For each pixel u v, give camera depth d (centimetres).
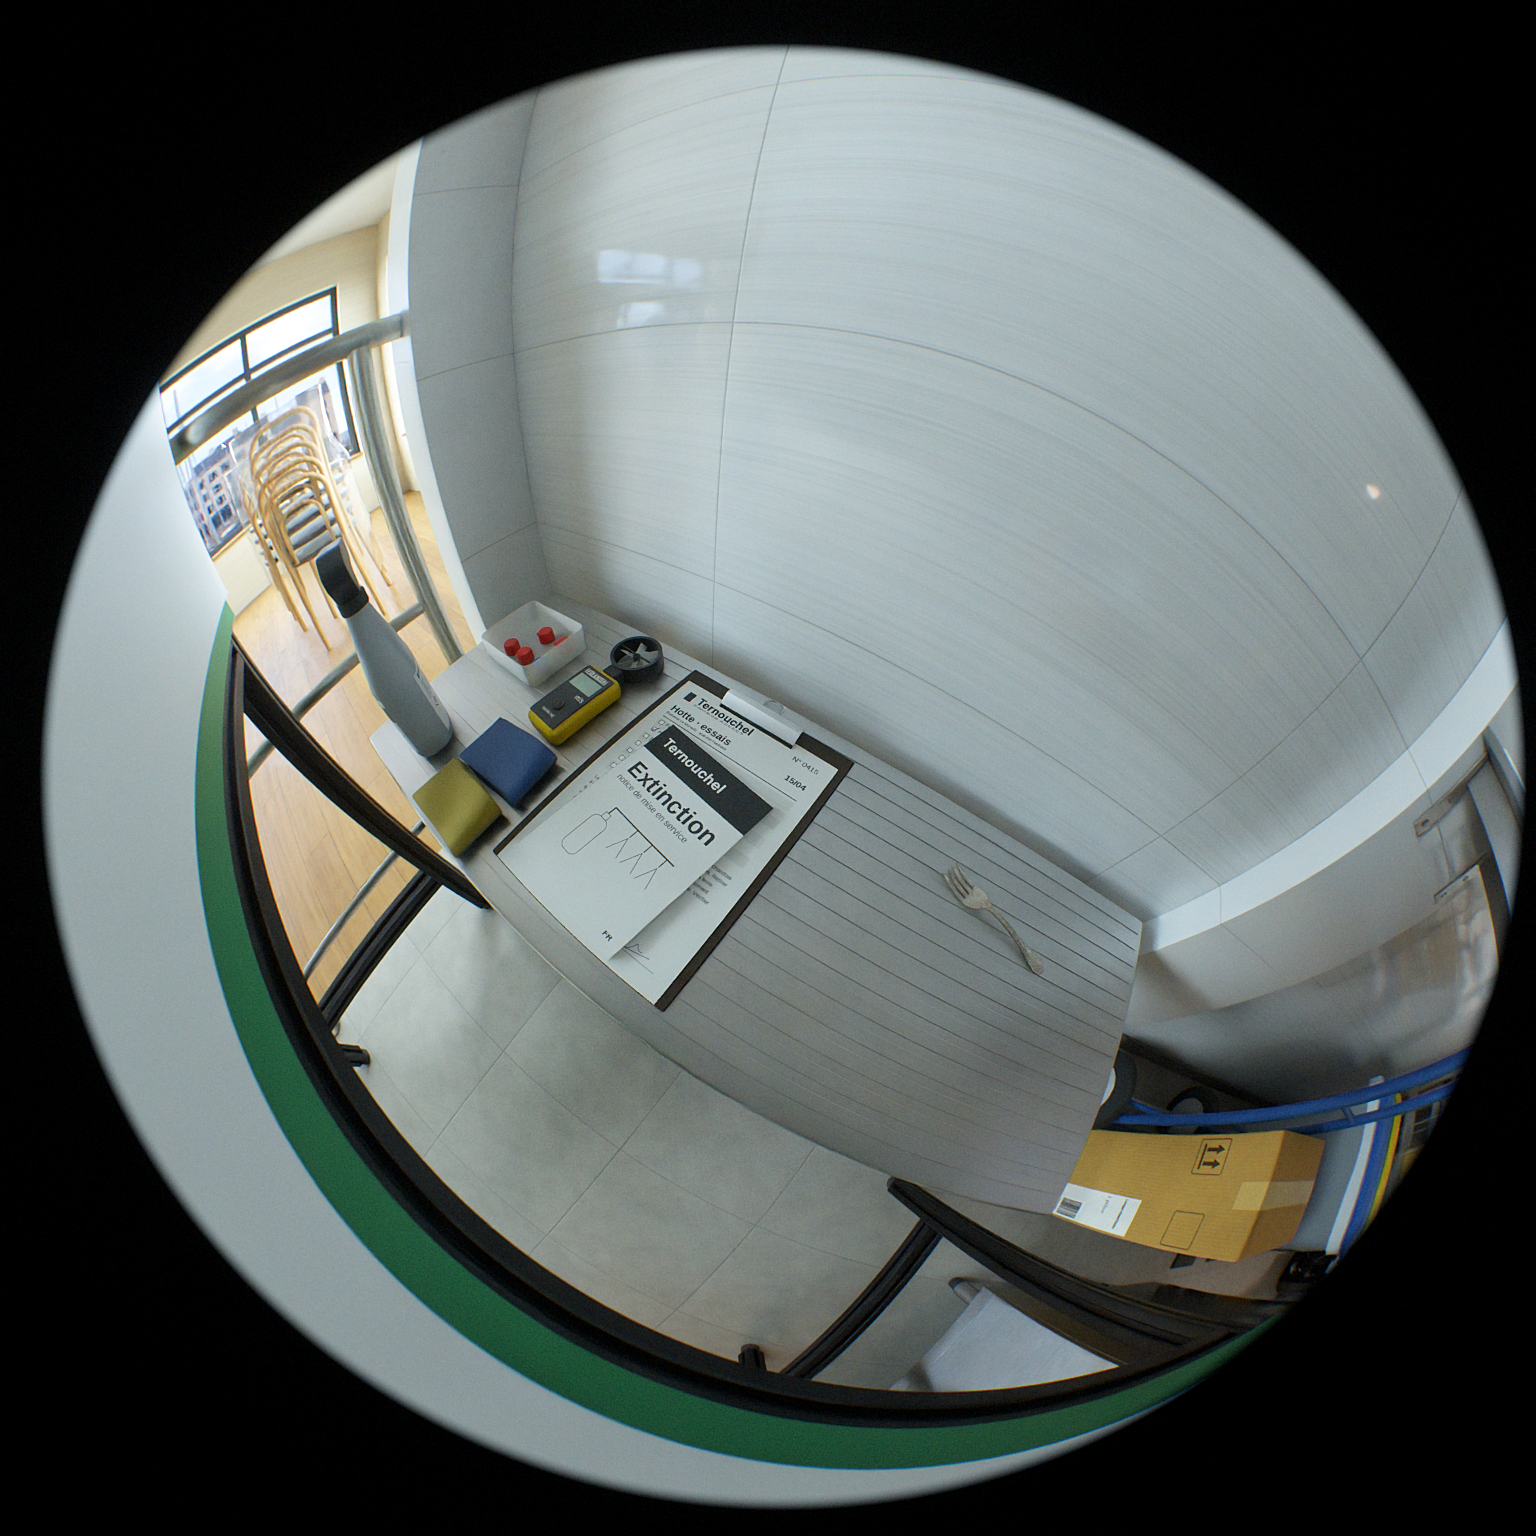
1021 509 24.2
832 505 32.5
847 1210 51.3
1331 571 9.1
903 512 29.7
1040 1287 14.2
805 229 12.2
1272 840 24.2
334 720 93.0
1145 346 9.4
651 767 42.0
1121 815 36.8
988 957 36.1
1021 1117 26.9
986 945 36.7
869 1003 32.8
